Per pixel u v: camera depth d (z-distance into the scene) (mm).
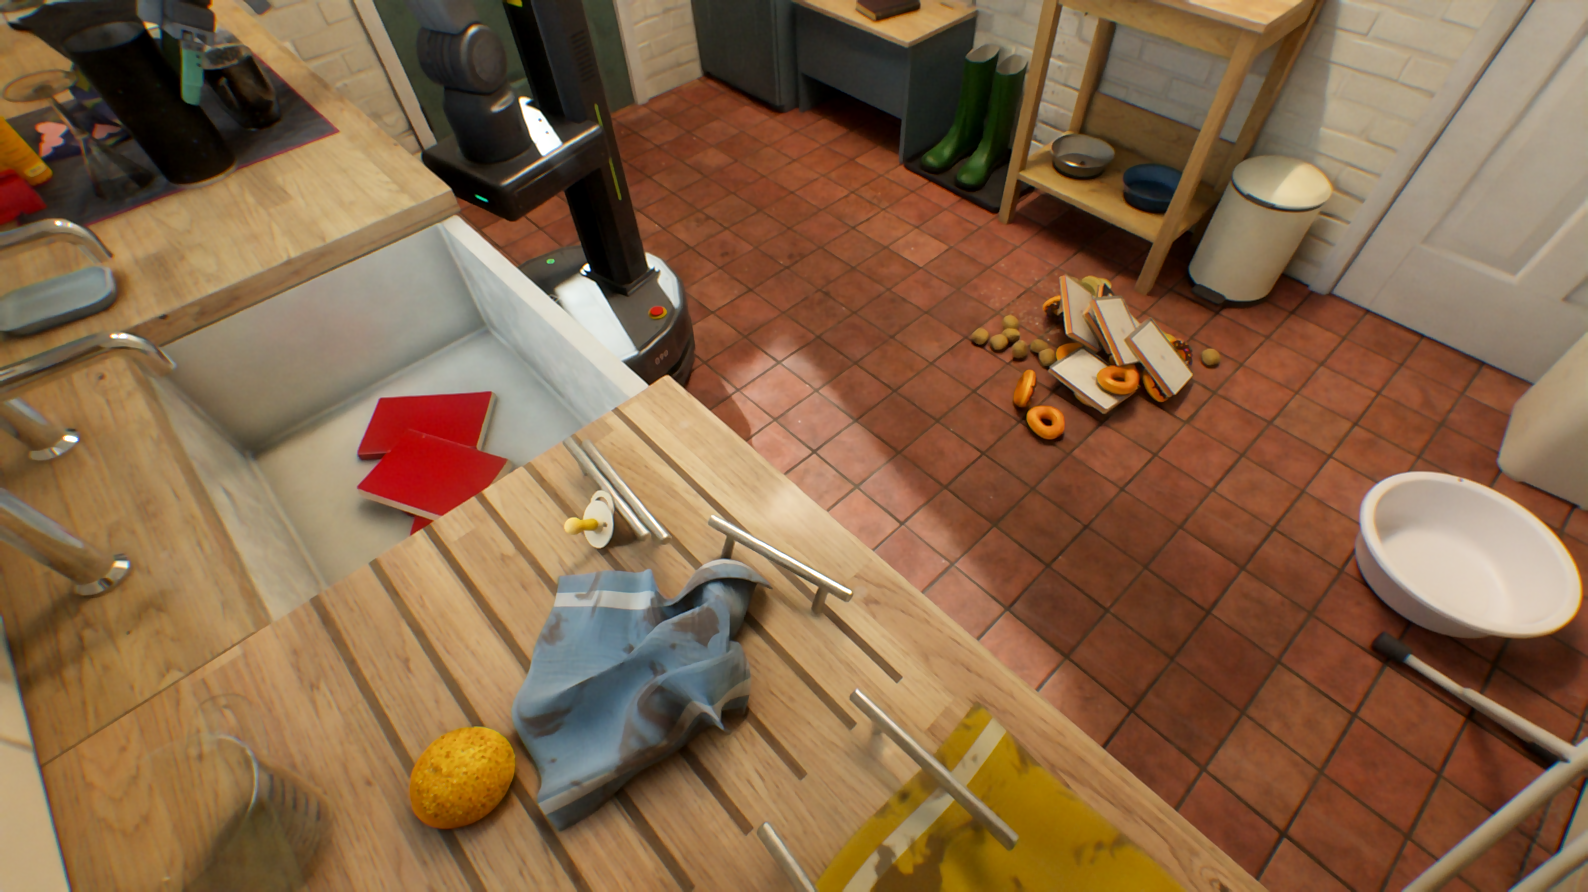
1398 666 1514
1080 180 2309
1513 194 1793
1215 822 1341
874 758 566
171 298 940
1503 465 1803
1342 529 1722
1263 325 2162
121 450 781
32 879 498
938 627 632
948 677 605
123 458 774
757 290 2319
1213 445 1886
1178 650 1549
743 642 628
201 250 1003
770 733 580
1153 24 1809
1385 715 1453
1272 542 1704
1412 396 1974
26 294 933
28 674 626
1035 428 1896
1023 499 1797
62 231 684
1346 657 1529
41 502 741
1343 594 1617
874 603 648
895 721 552
